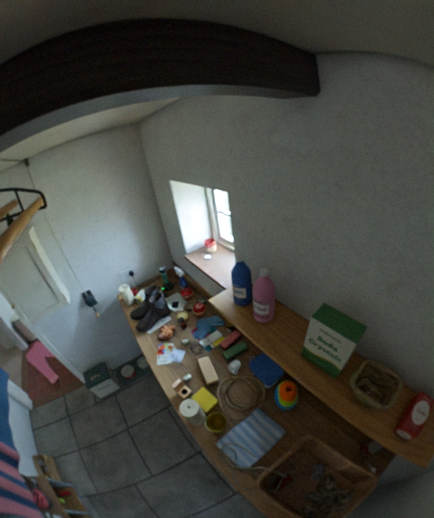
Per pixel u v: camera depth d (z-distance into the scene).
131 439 1.441
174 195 1.391
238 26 0.213
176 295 1.721
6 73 0.084
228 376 1.085
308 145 0.487
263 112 0.543
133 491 0.987
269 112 0.527
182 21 0.172
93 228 1.488
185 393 1.015
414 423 0.290
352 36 0.173
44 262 1.208
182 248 1.666
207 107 0.720
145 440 1.439
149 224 1.761
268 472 0.514
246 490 0.560
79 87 0.161
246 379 1.041
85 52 0.139
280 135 0.541
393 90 0.236
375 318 0.518
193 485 1.077
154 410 1.697
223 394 0.998
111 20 0.126
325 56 0.305
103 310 1.795
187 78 0.230
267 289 0.724
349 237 0.509
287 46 0.275
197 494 1.001
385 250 0.430
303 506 0.415
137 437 1.461
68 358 1.720
